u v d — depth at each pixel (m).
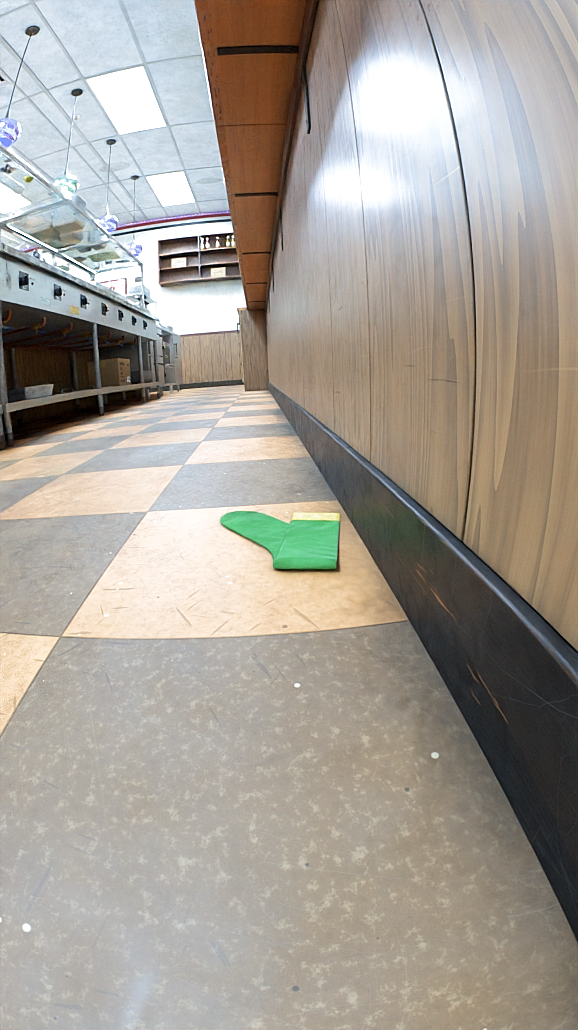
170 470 0.812
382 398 0.352
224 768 0.174
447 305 0.204
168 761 0.176
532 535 0.149
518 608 0.152
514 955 0.058
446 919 0.085
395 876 0.110
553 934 0.060
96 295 2.283
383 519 0.351
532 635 0.136
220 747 0.188
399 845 0.125
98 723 0.198
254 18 0.340
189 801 0.153
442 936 0.077
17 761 0.158
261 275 2.513
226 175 1.033
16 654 0.250
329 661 0.255
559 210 0.097
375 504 0.375
